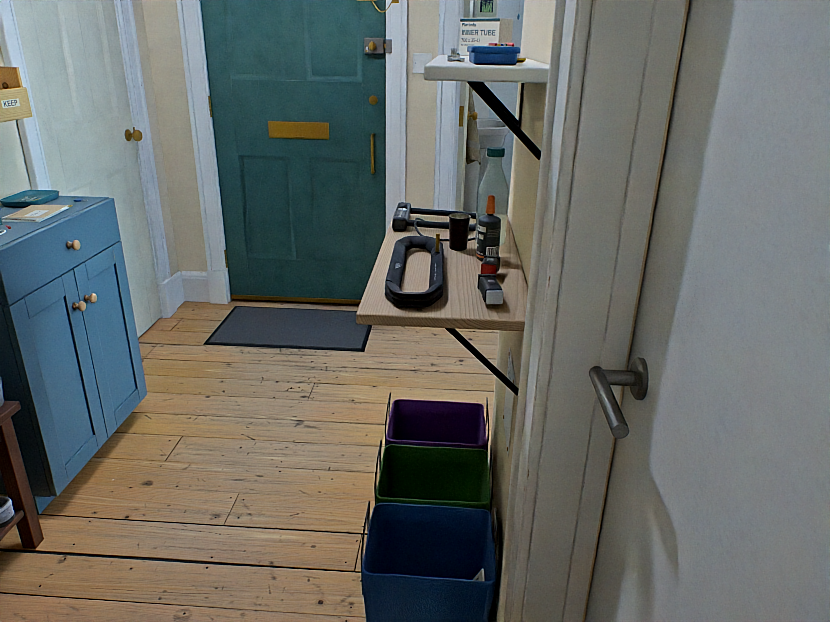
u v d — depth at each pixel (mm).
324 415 2456
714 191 582
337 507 1976
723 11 579
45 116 2269
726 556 527
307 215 3267
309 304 3473
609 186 750
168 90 3061
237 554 1789
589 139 730
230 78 3026
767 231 481
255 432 2341
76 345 1956
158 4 2914
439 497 1658
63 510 1941
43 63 2262
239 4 2907
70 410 1952
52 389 1858
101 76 2635
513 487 1059
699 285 608
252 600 1644
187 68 2990
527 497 948
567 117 734
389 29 2879
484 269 1137
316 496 2022
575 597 988
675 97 696
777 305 462
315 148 3131
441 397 2596
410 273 1176
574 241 778
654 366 728
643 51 691
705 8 621
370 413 2476
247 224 3314
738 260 528
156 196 3090
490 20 1317
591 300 807
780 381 454
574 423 879
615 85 706
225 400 2543
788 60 461
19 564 1741
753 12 519
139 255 3006
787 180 456
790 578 431
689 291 632
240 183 3224
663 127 709
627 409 828
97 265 2054
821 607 395
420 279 1148
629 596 786
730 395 532
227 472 2124
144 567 1740
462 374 2777
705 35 618
